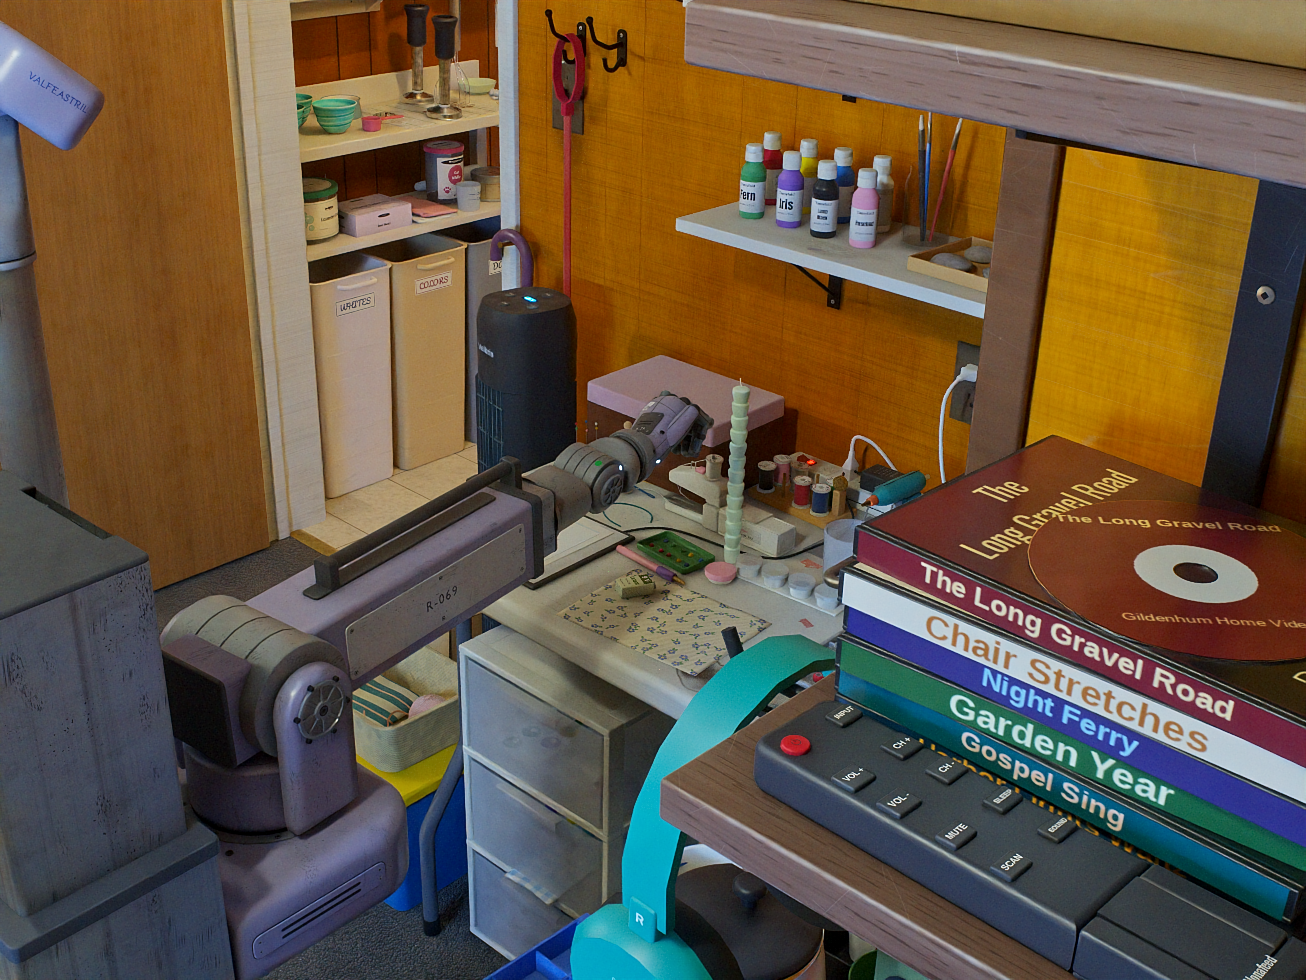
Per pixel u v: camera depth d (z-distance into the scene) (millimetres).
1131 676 504
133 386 3212
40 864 1142
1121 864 501
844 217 2093
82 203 2995
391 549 1505
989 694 548
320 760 1368
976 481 615
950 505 595
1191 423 651
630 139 2421
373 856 1402
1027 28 420
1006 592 534
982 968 486
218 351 3341
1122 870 498
